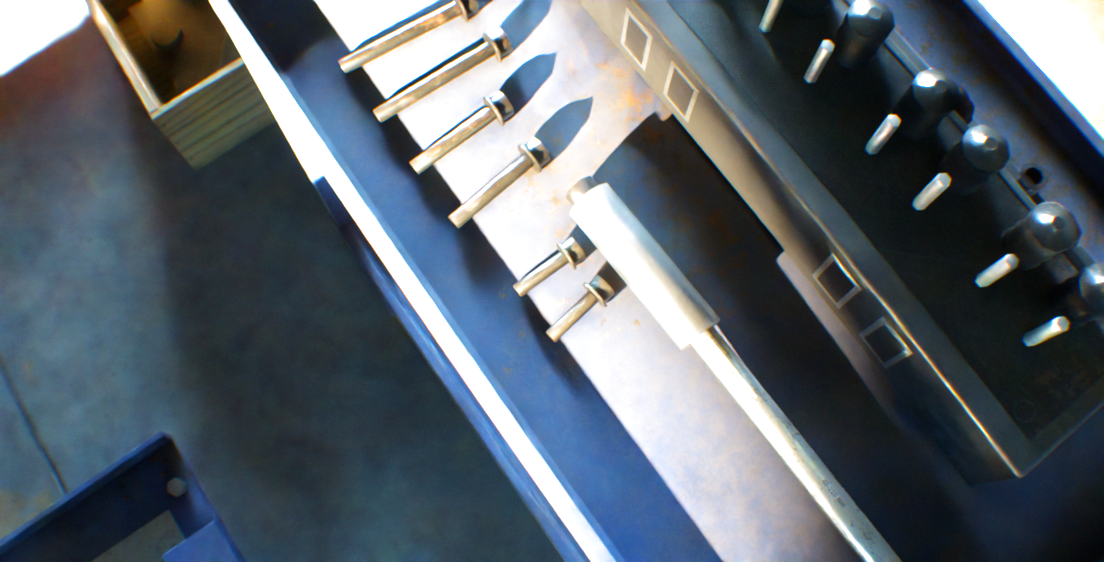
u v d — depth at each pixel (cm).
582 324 64.7
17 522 137.7
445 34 71.3
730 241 66.5
